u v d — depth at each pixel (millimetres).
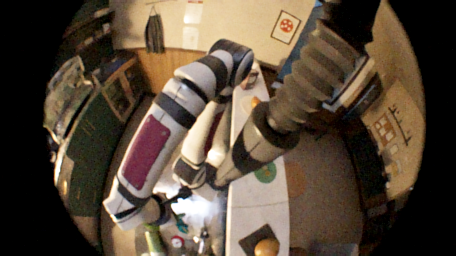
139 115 1496
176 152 570
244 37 1093
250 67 168
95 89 554
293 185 726
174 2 683
